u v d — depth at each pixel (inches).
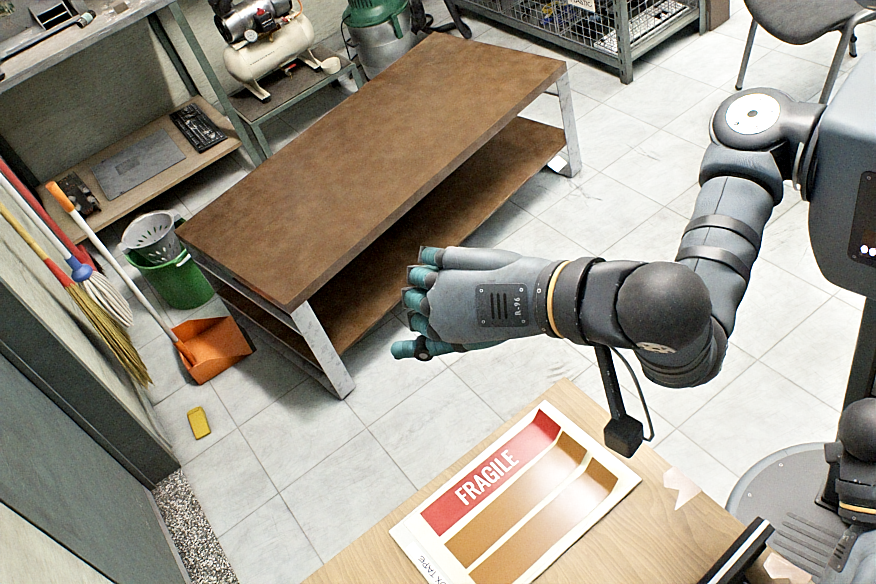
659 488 38.97
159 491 86.65
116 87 131.63
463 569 38.56
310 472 83.05
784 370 76.23
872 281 31.95
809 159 30.03
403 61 104.96
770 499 59.13
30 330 69.71
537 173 108.18
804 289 82.32
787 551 56.18
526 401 81.92
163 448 85.51
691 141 104.07
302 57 131.19
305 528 78.38
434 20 149.40
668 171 101.13
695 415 75.43
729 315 29.06
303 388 91.80
